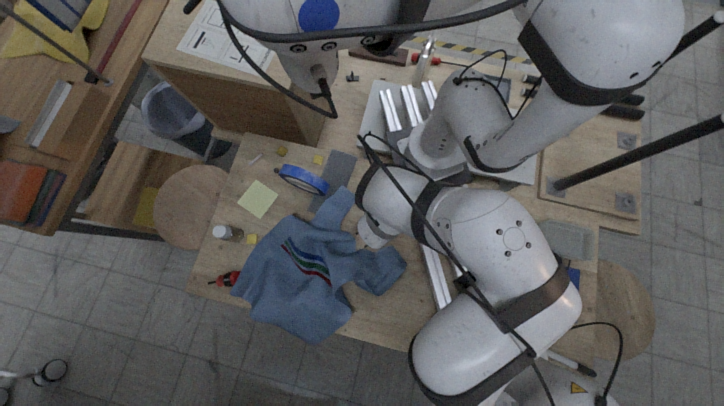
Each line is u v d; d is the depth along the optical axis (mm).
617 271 903
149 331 1432
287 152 706
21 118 787
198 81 614
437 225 263
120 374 1384
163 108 1435
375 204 350
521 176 724
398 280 629
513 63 1824
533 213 666
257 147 710
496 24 1901
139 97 1492
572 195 813
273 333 1429
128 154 1286
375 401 1353
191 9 135
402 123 763
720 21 475
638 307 876
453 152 580
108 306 1462
